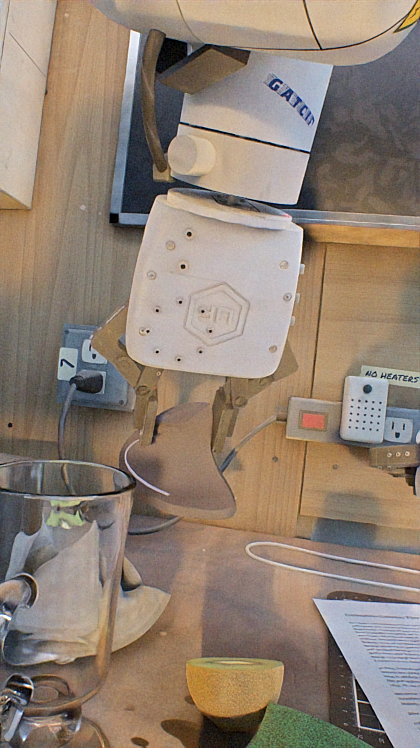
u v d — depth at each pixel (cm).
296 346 63.9
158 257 26.8
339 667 34.3
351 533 66.5
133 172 66.2
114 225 67.2
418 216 60.2
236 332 29.4
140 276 27.5
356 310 62.7
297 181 25.9
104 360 61.0
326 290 63.3
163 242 26.5
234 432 65.1
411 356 61.6
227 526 65.2
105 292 68.1
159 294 27.7
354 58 16.3
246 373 31.0
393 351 61.9
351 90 61.6
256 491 64.6
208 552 55.2
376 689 31.9
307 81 22.8
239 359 30.4
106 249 68.1
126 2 17.5
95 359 61.2
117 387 61.0
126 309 30.1
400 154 60.6
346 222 55.6
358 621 41.4
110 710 28.1
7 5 58.5
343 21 14.5
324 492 63.2
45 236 69.6
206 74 21.4
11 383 70.3
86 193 68.7
